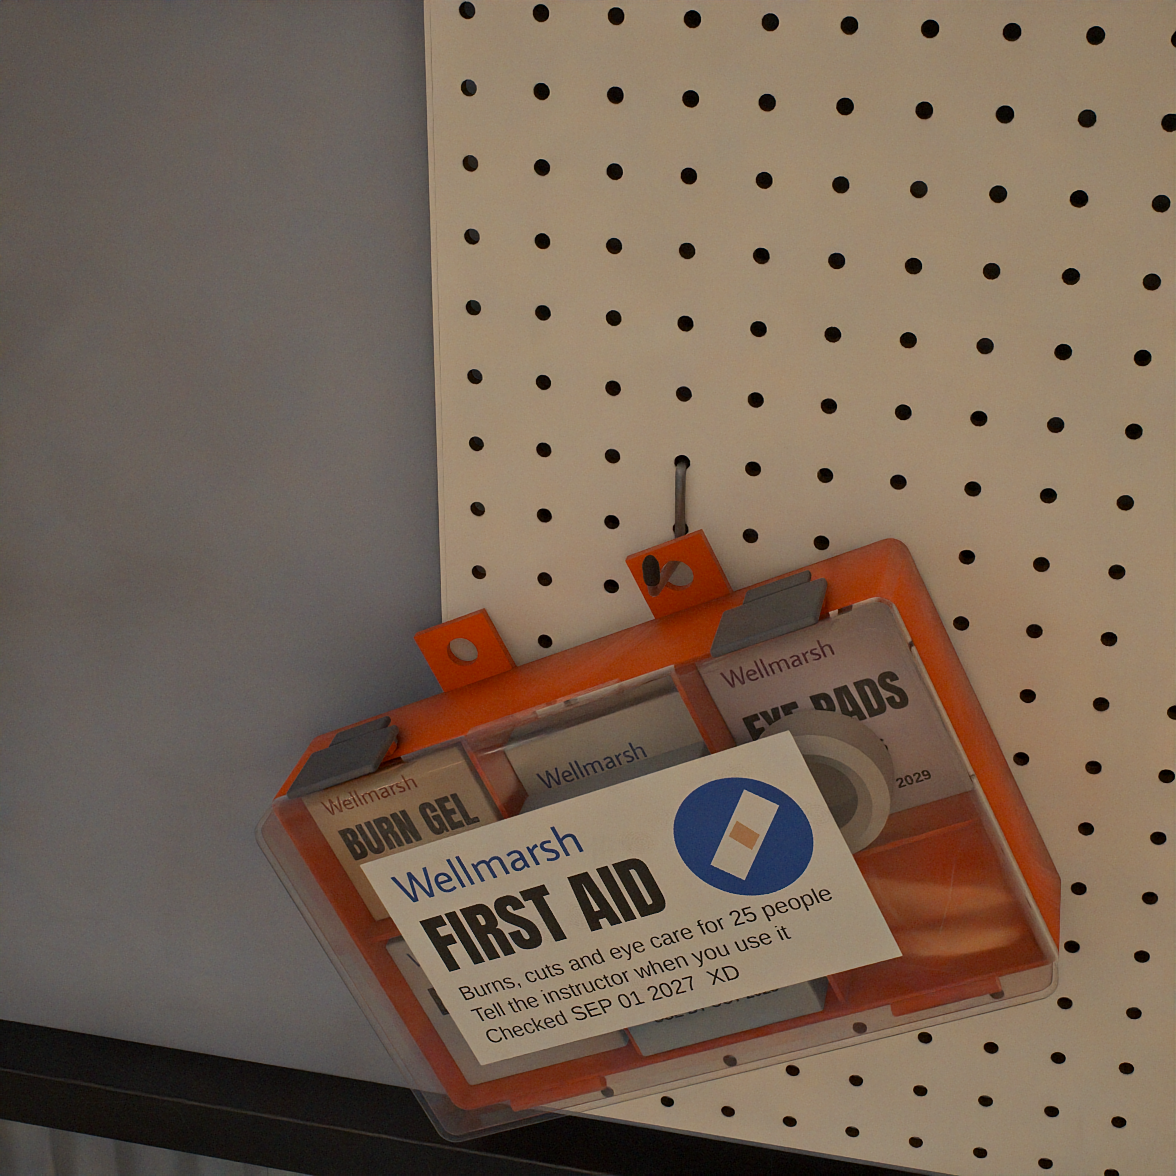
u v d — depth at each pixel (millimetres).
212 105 718
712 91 651
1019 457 674
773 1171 826
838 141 648
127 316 760
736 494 705
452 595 750
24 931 897
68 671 833
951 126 637
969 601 699
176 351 761
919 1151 798
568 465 717
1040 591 691
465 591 748
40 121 737
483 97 671
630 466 711
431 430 747
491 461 724
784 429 691
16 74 732
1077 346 655
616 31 651
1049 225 641
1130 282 642
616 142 666
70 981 902
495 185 682
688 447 703
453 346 710
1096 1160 778
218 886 859
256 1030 886
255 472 773
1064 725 709
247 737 824
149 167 734
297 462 767
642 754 723
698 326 684
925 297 661
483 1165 839
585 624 741
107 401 777
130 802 853
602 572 731
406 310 731
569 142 670
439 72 672
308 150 716
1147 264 639
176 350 761
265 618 799
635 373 697
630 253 680
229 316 750
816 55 639
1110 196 633
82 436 786
